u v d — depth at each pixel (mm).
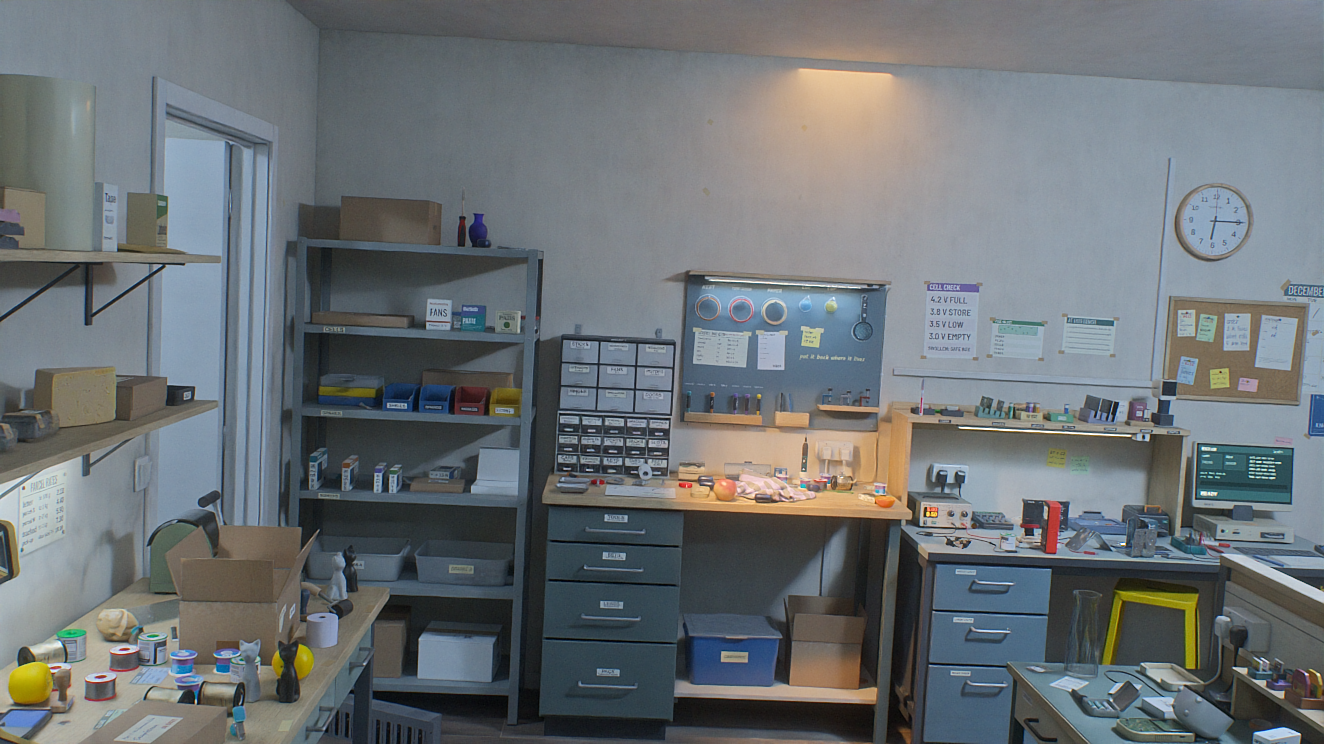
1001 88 4772
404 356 4760
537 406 4797
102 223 2310
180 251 2667
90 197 2206
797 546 4887
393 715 4177
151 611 2784
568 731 4396
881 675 4366
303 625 2740
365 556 4457
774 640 4489
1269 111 4824
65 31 2542
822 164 4767
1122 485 4923
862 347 4814
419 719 4137
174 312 4052
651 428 4814
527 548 4818
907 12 3830
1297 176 4850
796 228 4783
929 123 4772
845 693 4491
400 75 4672
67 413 2322
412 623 4847
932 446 4877
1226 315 4875
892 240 4803
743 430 4839
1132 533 4486
